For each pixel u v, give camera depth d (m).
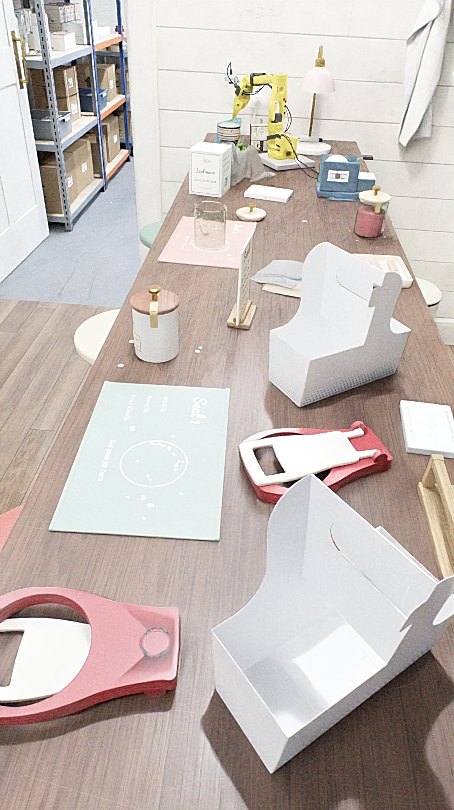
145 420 0.818
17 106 3.169
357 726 0.497
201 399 0.864
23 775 0.457
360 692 0.461
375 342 0.856
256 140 2.087
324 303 0.892
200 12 2.084
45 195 3.753
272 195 1.647
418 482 0.743
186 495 0.704
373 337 0.845
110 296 3.102
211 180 1.633
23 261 3.422
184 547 0.644
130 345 0.986
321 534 0.466
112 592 0.594
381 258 1.308
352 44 2.106
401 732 0.495
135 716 0.496
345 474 0.724
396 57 2.120
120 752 0.473
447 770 0.472
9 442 2.124
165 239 1.381
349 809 0.447
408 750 0.483
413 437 0.797
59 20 3.987
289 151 1.938
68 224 3.810
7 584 0.597
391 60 2.127
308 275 0.857
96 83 4.117
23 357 2.587
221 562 0.630
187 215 1.524
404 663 0.506
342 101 2.223
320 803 0.450
